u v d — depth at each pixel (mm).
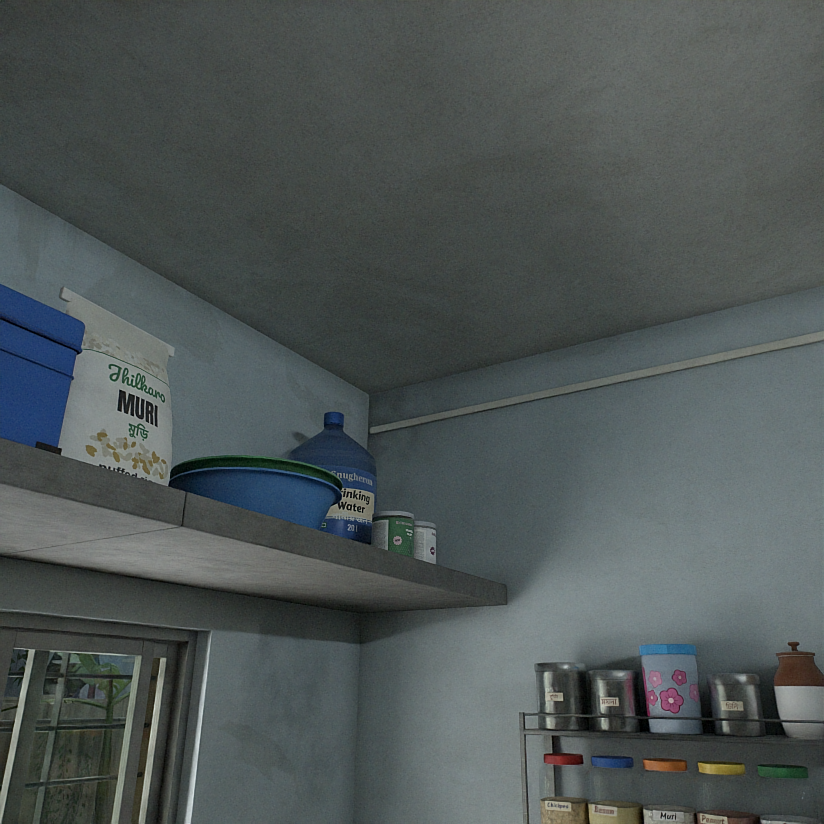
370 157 1517
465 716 2120
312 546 1441
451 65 1293
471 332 2244
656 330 2186
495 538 2251
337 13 1197
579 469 2176
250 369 2189
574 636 2025
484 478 2340
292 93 1357
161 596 1767
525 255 1849
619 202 1646
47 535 1251
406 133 1451
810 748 1657
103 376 1359
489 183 1590
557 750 1952
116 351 1417
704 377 2062
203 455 1966
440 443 2476
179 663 1865
